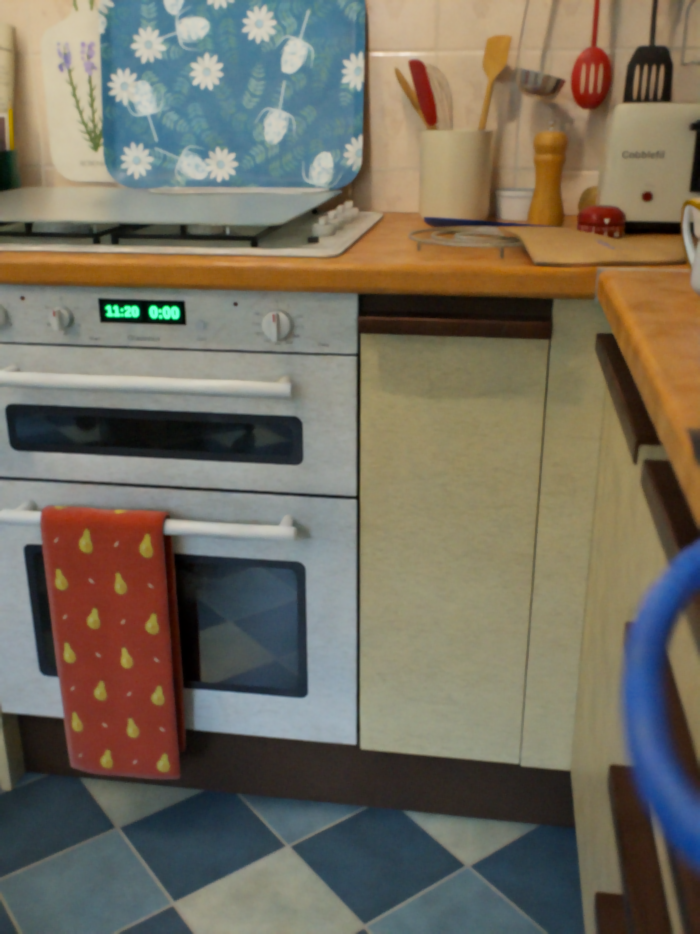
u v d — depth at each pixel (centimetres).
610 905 89.6
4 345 138.6
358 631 156.9
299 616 146.8
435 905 143.5
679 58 165.3
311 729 153.4
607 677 110.8
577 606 139.1
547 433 131.0
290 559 143.5
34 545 149.5
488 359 128.7
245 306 131.2
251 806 163.7
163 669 145.4
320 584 144.2
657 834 75.8
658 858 75.4
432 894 145.5
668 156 146.3
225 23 173.1
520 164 175.0
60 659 147.5
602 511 124.3
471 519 137.0
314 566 143.3
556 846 154.8
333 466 137.3
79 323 135.7
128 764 152.2
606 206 143.9
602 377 127.2
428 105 158.1
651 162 147.0
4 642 156.6
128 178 181.1
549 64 168.6
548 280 121.6
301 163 176.0
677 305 98.4
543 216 159.7
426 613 143.2
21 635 155.7
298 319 130.7
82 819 160.9
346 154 174.5
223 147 177.6
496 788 158.0
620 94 168.6
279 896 145.2
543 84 159.8
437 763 158.1
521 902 144.0
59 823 160.0
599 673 118.5
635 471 97.5
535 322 123.6
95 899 144.7
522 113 172.0
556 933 138.6
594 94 162.9
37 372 139.2
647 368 77.6
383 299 130.0
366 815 161.6
